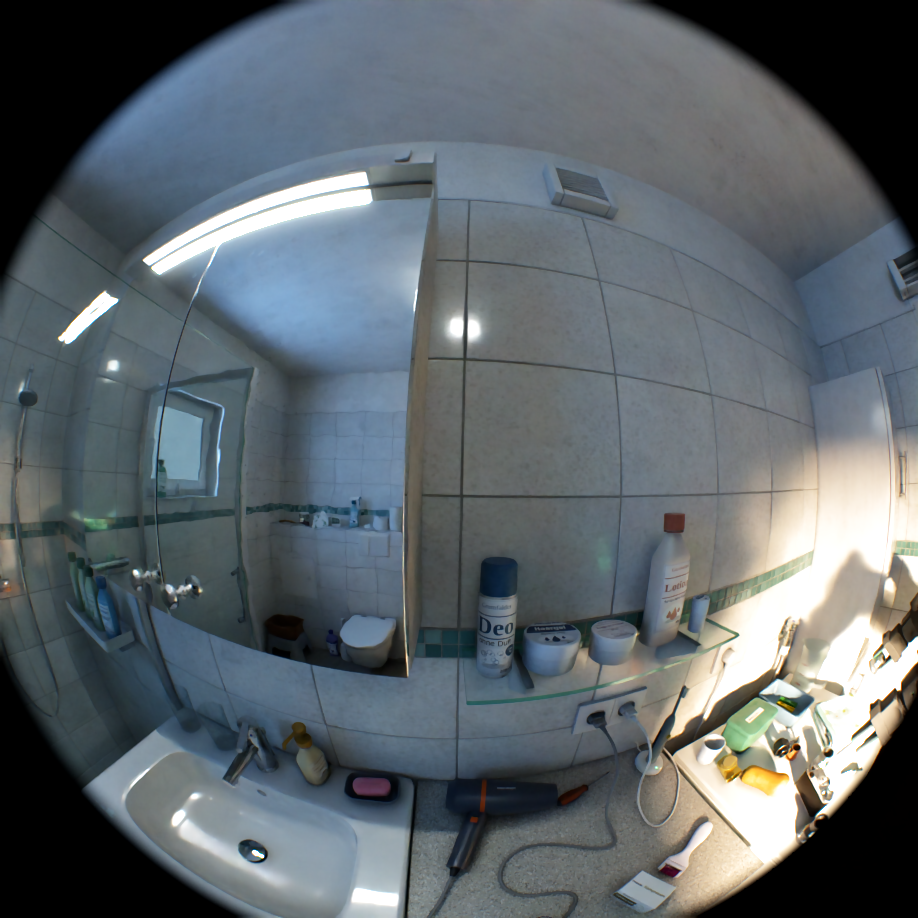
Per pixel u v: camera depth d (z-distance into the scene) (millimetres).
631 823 181
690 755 302
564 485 418
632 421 431
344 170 235
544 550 411
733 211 438
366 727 375
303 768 287
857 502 293
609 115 296
